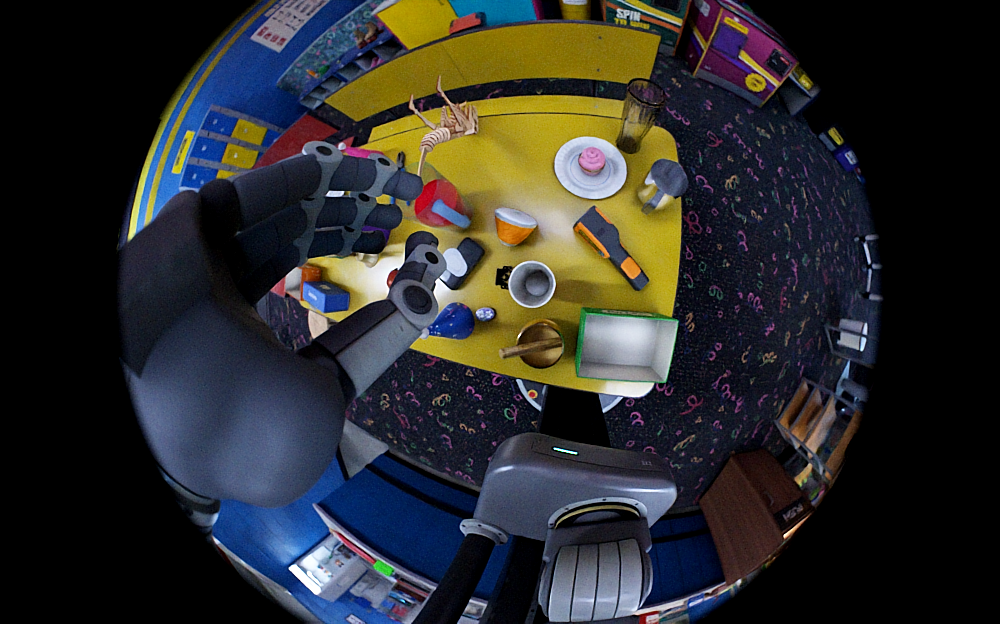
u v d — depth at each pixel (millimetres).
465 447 1476
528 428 1325
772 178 674
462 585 126
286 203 64
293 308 2114
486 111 827
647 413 1099
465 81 678
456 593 110
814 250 540
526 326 487
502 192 539
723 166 842
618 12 554
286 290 754
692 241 981
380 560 615
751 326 856
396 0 554
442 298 604
